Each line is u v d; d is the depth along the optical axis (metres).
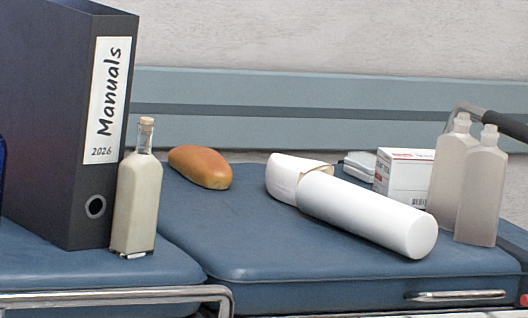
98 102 2.007
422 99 2.995
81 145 2.008
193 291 1.978
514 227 2.483
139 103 2.720
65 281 1.962
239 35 2.800
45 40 2.051
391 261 2.207
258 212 2.362
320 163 2.468
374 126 2.962
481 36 3.046
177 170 2.539
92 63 1.985
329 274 2.146
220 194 2.437
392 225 2.214
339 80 2.897
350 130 2.939
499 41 3.069
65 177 2.033
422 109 3.002
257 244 2.194
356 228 2.273
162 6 2.715
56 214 2.054
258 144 2.855
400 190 2.489
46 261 1.991
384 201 2.254
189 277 2.047
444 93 3.015
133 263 2.032
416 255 2.218
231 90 2.798
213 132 2.805
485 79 3.067
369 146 2.969
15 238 2.069
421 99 2.994
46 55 2.051
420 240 2.215
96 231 2.062
